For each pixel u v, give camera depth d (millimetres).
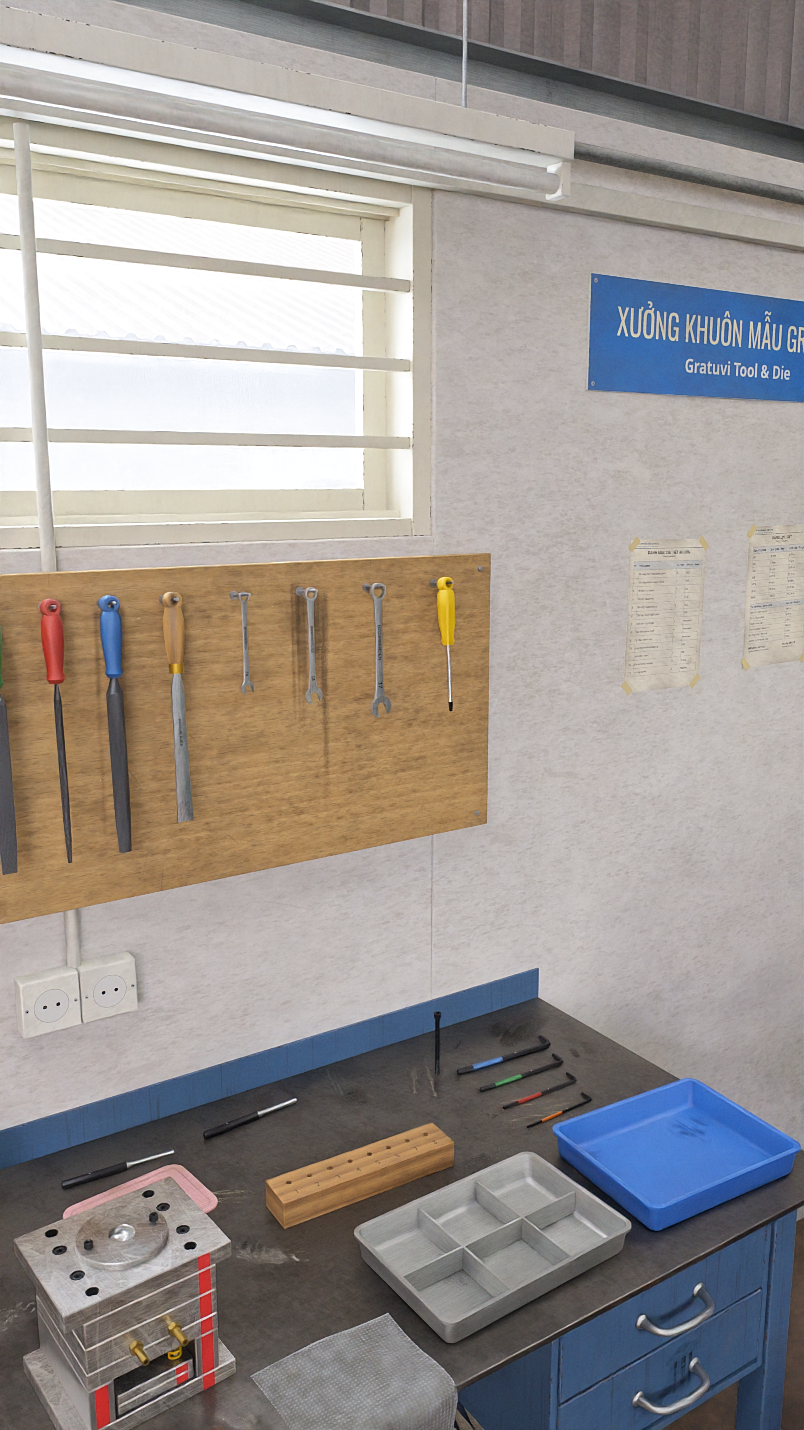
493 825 2071
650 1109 1769
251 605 1682
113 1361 1169
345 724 1808
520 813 2103
